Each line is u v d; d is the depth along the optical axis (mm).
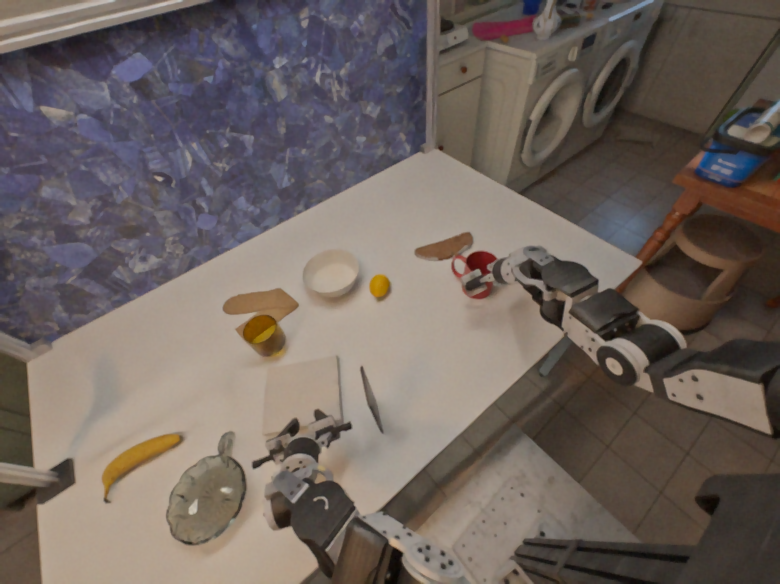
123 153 699
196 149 779
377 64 930
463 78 1621
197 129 756
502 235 948
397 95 1034
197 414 698
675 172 2220
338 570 322
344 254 872
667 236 1219
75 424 705
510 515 762
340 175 1085
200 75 699
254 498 596
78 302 822
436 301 827
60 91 590
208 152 799
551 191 2200
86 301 833
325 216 1061
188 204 843
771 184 977
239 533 565
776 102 929
